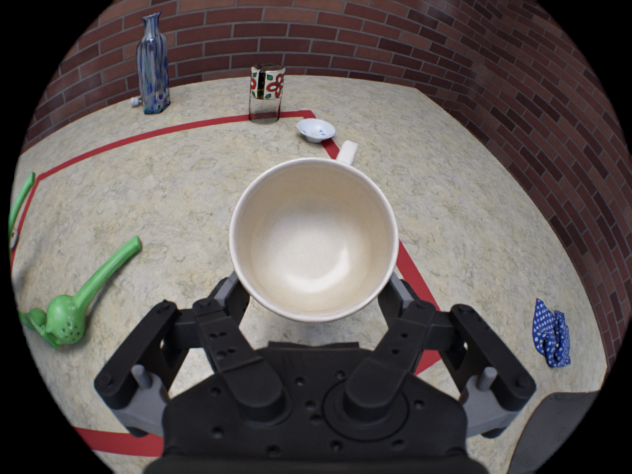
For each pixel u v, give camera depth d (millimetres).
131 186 318
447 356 92
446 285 329
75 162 320
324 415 50
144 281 244
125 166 340
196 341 92
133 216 289
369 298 119
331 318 115
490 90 1156
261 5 588
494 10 725
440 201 438
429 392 56
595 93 466
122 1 282
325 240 181
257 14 616
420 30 853
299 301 163
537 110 907
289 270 173
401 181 446
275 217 176
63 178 290
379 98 691
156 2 382
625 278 503
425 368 252
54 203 255
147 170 344
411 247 356
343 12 710
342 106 593
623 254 526
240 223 130
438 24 829
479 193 495
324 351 75
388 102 686
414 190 439
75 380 137
